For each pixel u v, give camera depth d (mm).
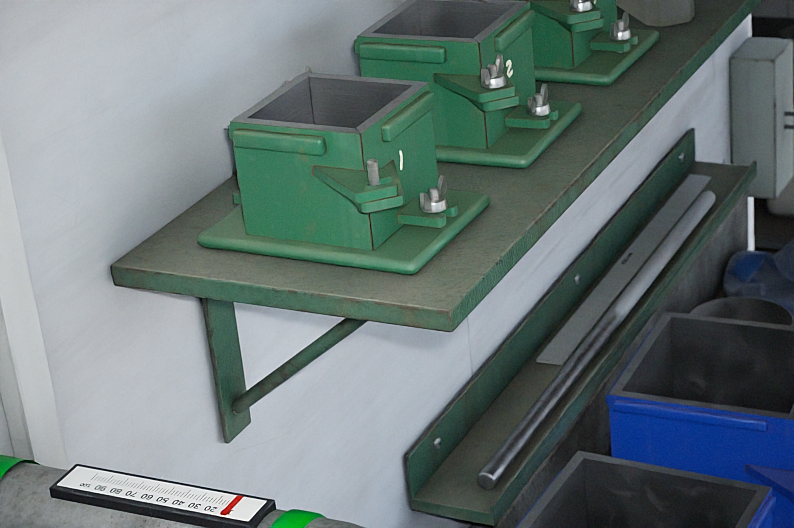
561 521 1471
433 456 1476
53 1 974
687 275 1986
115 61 1031
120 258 1050
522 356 1628
